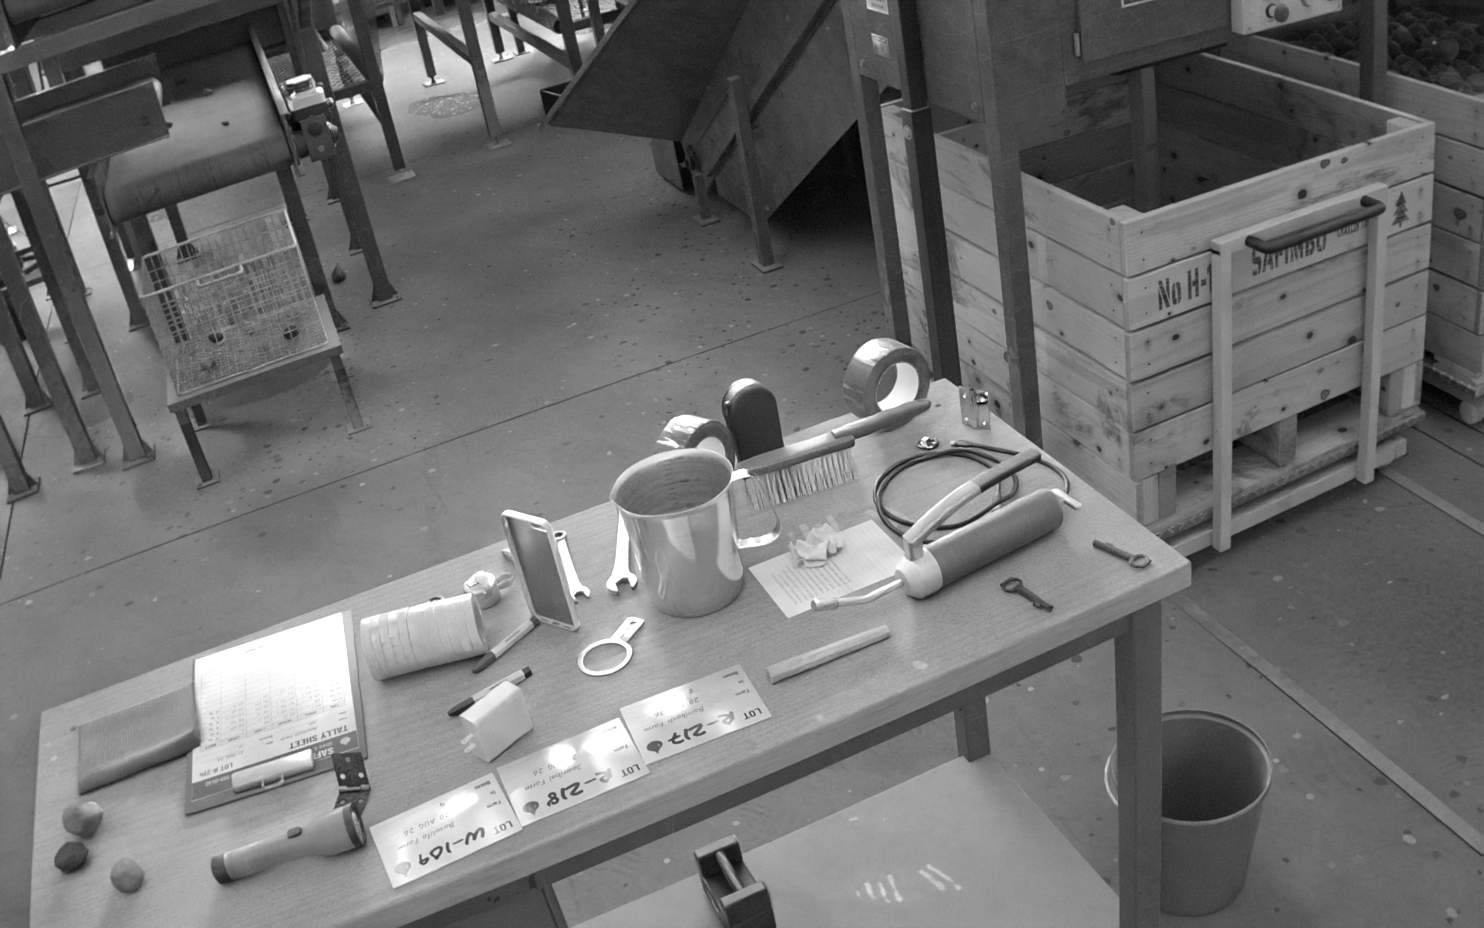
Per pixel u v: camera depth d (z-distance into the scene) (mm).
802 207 5410
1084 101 3671
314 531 3858
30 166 3940
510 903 1447
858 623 1621
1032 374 2955
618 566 1796
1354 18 3934
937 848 2203
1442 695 2560
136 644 3500
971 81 2698
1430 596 2816
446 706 1611
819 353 4281
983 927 2048
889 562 1715
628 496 1698
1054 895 2076
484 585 1751
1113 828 2442
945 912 2086
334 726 1601
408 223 6117
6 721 3283
